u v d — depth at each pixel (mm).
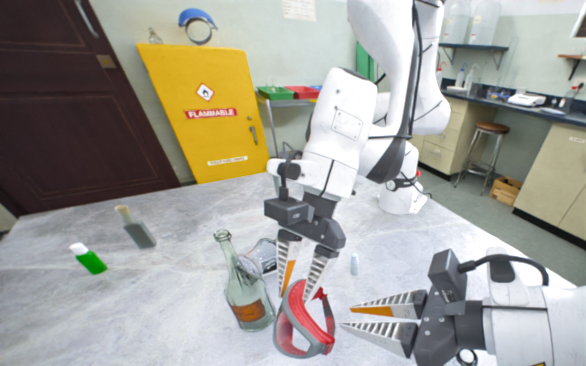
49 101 1506
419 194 978
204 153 1853
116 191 1913
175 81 1553
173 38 1750
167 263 657
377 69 2696
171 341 492
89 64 1508
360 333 320
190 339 498
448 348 257
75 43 1443
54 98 1512
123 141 1783
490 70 2560
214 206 888
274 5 1965
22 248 668
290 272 422
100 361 455
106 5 1517
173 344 488
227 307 562
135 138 1812
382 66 448
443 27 2809
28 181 1642
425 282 659
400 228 850
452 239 818
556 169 1905
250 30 1963
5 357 450
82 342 480
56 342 477
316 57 2337
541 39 2144
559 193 1944
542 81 2238
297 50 2219
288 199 328
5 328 493
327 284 633
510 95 2471
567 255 1912
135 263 650
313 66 2364
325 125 329
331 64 2447
